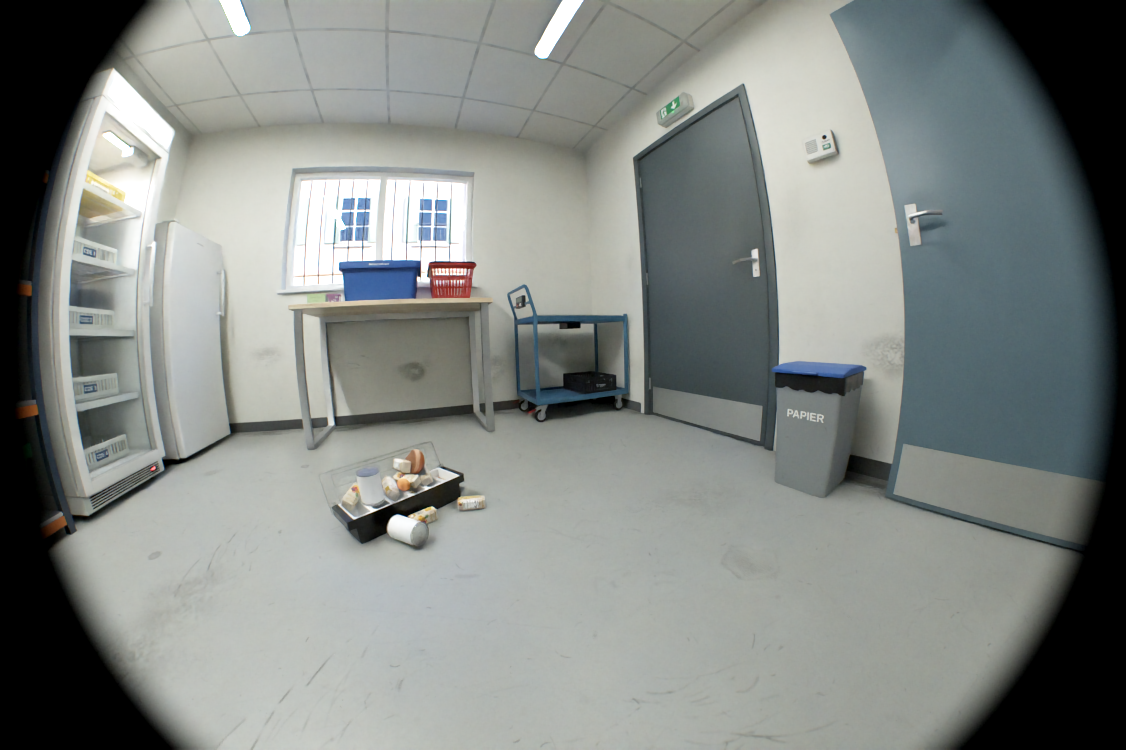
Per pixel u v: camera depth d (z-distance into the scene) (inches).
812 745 8.46
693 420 80.08
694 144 69.80
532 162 109.35
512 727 13.14
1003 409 18.53
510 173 106.07
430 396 99.30
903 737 5.91
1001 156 14.33
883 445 38.41
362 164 83.58
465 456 65.39
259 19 30.88
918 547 21.47
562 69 71.06
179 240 42.01
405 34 50.89
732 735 11.00
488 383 83.12
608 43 60.94
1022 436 15.98
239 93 48.40
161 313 40.04
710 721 12.40
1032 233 13.40
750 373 63.98
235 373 70.46
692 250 76.20
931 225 25.31
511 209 107.34
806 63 38.88
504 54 63.67
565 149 114.81
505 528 38.77
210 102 45.57
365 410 90.19
